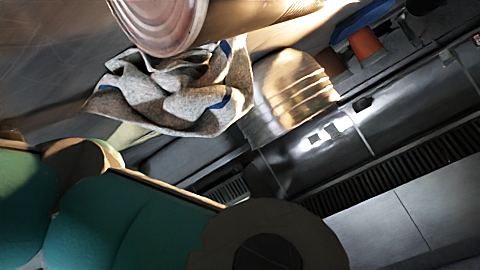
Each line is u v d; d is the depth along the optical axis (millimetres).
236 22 155
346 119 3648
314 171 3886
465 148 3011
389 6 957
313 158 3863
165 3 142
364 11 847
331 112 3694
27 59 255
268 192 4044
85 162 55
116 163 64
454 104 3248
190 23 136
